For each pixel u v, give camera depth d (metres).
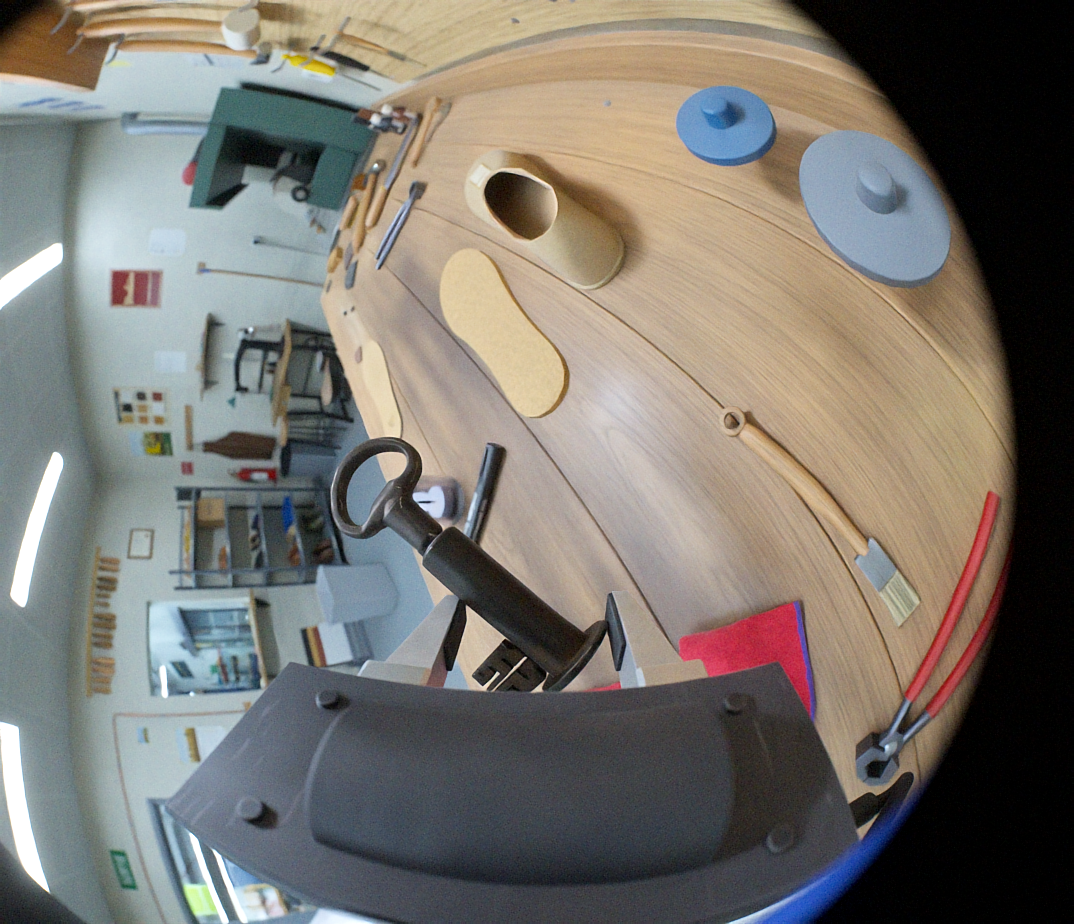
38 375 1.649
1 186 0.576
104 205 1.492
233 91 0.574
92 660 1.940
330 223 1.147
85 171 1.216
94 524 2.794
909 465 0.064
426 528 0.156
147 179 1.529
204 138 0.660
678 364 0.213
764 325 0.149
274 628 2.998
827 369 0.113
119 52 0.212
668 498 0.223
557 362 0.307
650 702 0.059
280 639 2.947
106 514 2.937
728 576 0.176
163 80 0.480
